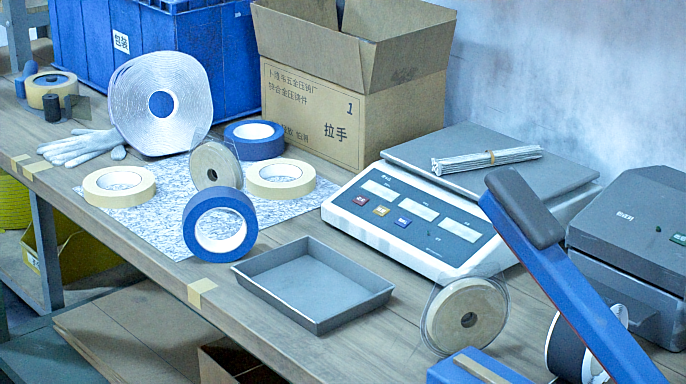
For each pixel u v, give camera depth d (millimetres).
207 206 1560
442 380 1245
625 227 1437
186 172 1903
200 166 1752
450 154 1740
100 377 2404
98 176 1827
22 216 3164
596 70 1795
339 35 1793
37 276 2928
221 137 2058
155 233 1689
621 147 1802
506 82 1963
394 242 1592
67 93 2172
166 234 1686
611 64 1768
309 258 1621
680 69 1668
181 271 1583
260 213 1757
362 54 2118
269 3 2012
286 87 1983
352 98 1850
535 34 1876
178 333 2487
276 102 2022
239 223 1724
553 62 1863
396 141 1925
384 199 1675
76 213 1793
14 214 3155
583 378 1276
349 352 1394
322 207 1708
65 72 2239
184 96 1963
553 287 1090
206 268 1592
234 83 2104
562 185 1635
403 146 1768
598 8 1755
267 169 1877
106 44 2190
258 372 2181
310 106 1946
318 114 1935
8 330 2525
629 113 1768
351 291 1533
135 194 1769
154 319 2542
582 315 1071
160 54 1949
